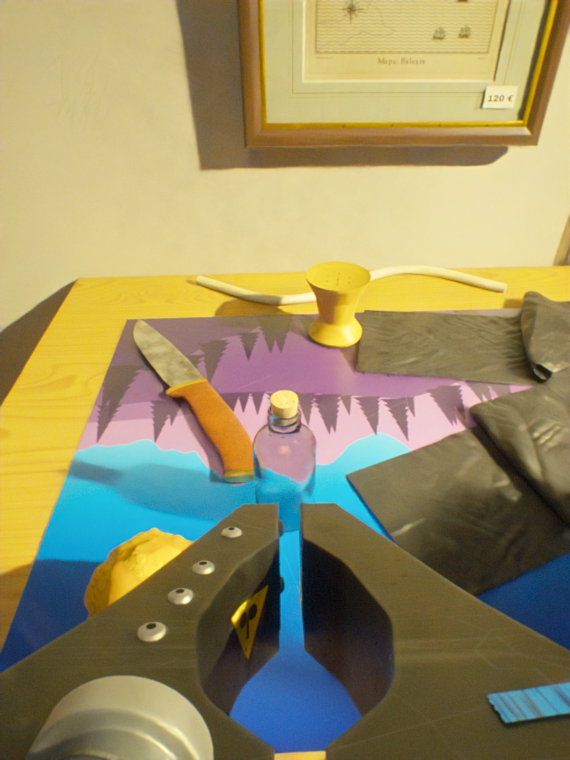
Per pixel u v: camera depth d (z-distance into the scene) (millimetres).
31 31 481
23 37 483
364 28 473
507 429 395
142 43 492
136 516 348
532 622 289
